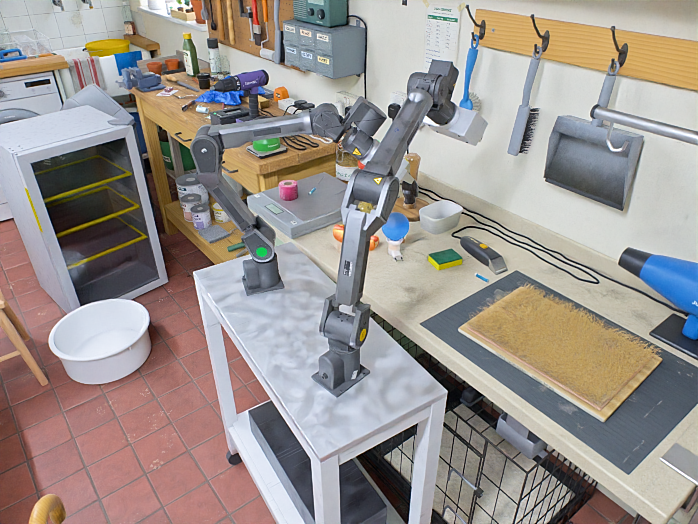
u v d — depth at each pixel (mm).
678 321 1313
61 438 2002
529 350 1195
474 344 1261
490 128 1672
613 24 1279
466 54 1649
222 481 1846
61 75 3384
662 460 991
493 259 1515
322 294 1383
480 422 2022
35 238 2414
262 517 1736
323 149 2018
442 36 1695
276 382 1126
